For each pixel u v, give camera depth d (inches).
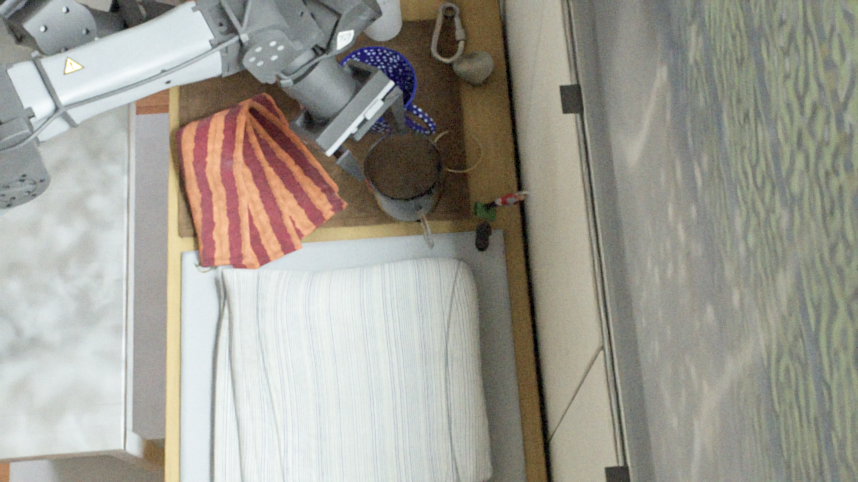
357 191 50.86
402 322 46.49
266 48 38.95
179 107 52.58
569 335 37.30
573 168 33.20
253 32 38.34
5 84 36.32
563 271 37.70
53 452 47.65
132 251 51.97
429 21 53.73
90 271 50.32
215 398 47.38
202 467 46.86
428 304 46.58
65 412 48.21
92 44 37.50
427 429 45.97
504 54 53.36
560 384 41.29
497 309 48.99
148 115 83.60
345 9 40.42
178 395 48.02
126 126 52.71
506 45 55.11
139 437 50.38
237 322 47.76
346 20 40.84
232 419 46.92
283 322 46.68
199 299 49.32
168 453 47.20
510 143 51.72
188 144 50.07
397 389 46.62
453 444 45.43
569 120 33.32
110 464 74.34
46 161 52.15
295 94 42.83
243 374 47.16
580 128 32.16
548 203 40.91
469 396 45.79
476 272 49.56
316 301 46.56
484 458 45.19
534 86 42.93
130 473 74.12
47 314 49.68
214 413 47.19
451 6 53.51
